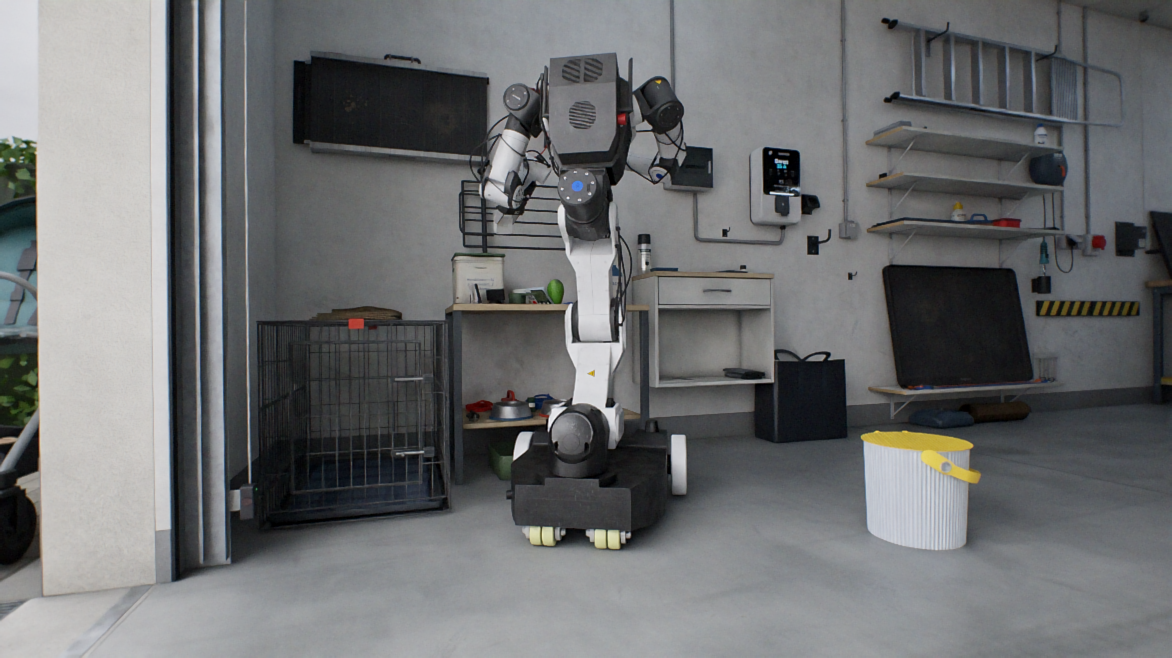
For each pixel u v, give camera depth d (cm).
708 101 290.6
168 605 115.6
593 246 180.6
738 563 134.3
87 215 121.8
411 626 106.9
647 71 280.5
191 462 133.6
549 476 143.3
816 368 278.7
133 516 124.3
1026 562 132.1
